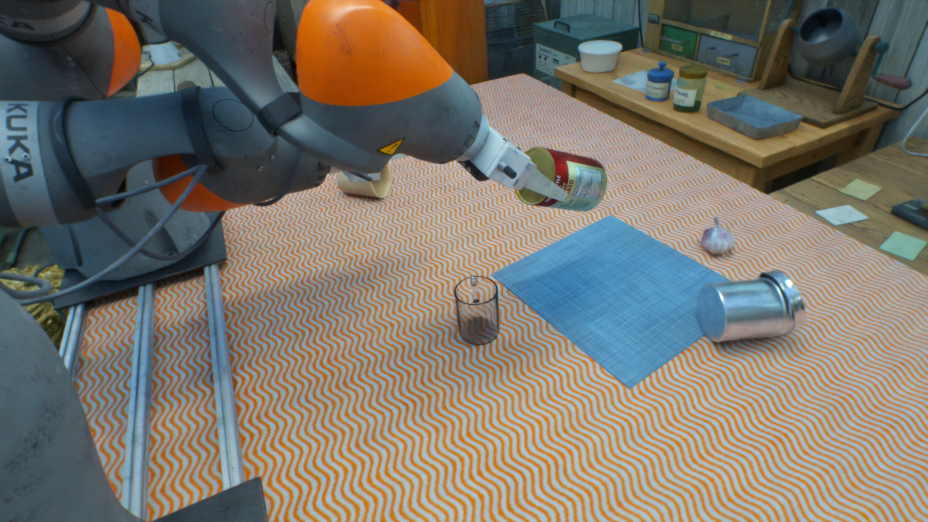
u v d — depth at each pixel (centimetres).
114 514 34.6
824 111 138.0
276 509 58.0
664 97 155.5
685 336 74.8
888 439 59.7
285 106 48.6
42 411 27.1
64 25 63.4
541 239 97.1
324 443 64.6
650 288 83.7
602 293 83.5
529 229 100.1
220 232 101.8
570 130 136.3
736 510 54.5
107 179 54.0
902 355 69.4
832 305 78.0
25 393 26.2
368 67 44.5
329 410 68.7
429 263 93.4
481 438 63.7
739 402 65.3
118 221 87.7
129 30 79.9
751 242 92.1
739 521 53.6
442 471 60.5
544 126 139.5
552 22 229.0
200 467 62.9
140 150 53.7
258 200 66.2
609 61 177.7
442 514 56.4
